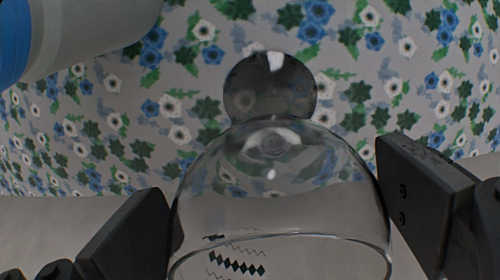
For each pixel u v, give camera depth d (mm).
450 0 110
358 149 178
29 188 219
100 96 158
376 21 128
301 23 133
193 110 165
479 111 153
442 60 136
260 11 130
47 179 207
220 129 172
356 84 151
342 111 162
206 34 137
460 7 111
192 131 173
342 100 158
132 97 159
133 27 109
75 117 168
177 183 199
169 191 205
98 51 96
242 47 142
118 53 142
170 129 173
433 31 125
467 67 135
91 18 72
